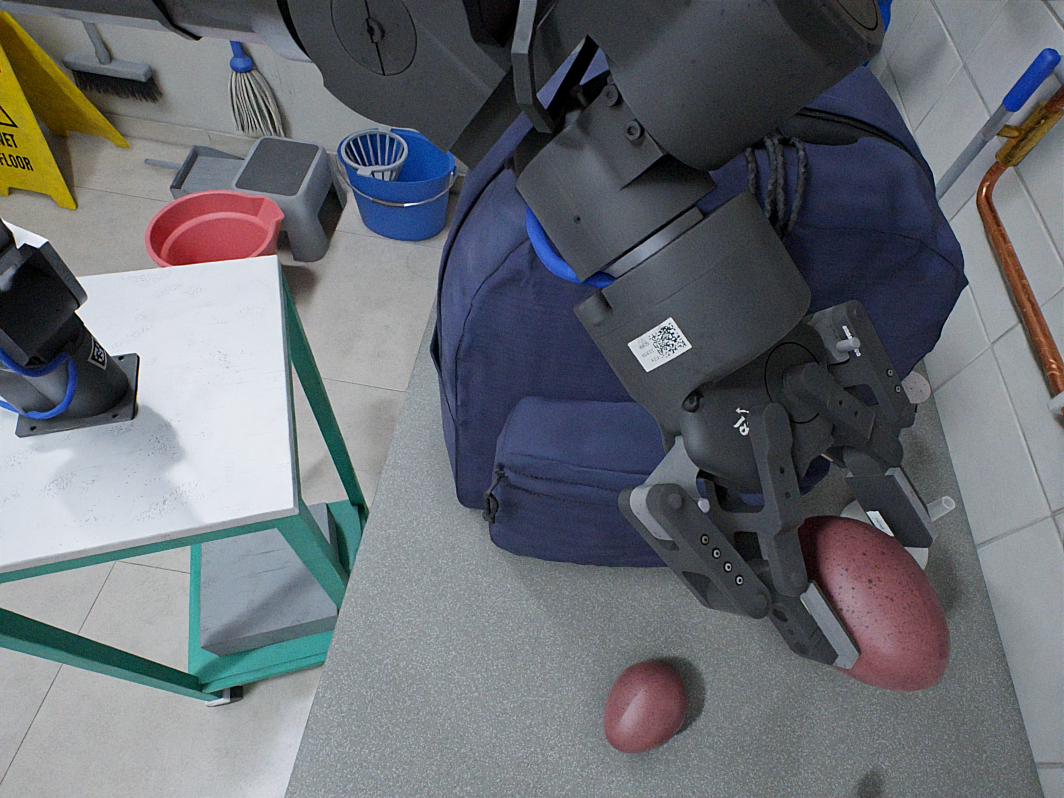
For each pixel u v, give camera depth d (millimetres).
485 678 502
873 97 308
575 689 504
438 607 528
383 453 1592
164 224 1587
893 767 495
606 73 189
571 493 403
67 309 487
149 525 515
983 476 629
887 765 495
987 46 735
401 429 620
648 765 479
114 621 1312
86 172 2050
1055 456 549
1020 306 578
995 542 599
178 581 1370
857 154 291
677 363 194
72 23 1844
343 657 500
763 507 219
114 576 1362
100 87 1964
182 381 594
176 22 191
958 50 792
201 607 1047
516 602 537
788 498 205
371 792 452
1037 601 542
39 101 1971
